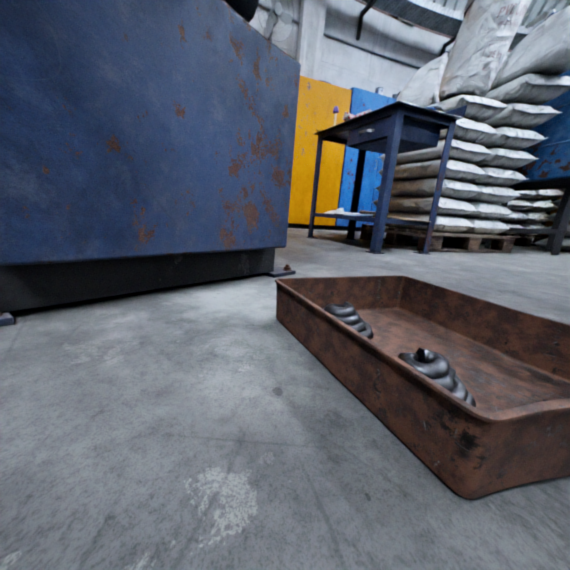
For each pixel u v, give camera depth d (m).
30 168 0.460
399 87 4.450
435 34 4.453
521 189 3.004
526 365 0.509
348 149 3.741
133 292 0.687
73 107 0.481
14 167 0.451
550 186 2.903
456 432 0.252
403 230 2.392
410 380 0.294
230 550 0.208
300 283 0.637
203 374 0.410
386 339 0.569
